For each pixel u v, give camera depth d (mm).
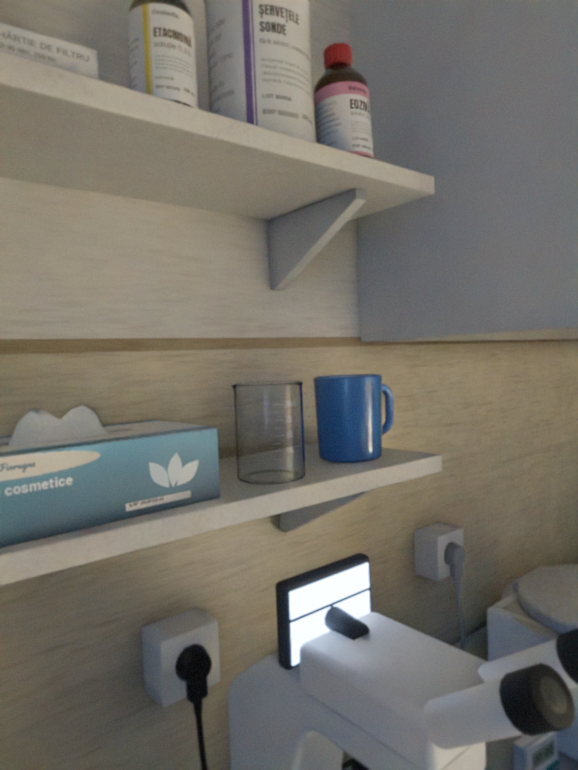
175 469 452
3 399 528
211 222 670
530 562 1160
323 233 638
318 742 477
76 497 399
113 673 599
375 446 620
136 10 446
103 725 592
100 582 589
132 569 611
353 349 825
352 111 591
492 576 1069
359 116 594
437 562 885
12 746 536
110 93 395
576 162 577
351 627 440
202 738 598
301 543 764
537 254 615
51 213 554
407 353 903
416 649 418
